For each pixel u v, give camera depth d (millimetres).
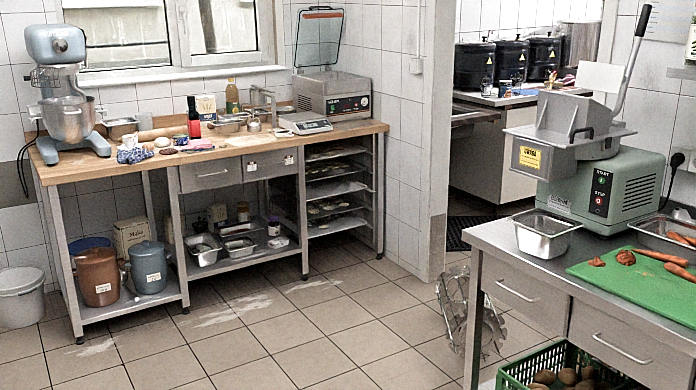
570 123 1907
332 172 3695
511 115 4229
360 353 2898
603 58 2276
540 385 2158
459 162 4728
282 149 3262
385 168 3719
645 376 1555
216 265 3322
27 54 3134
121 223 3388
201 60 3749
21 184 3290
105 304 3089
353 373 2752
